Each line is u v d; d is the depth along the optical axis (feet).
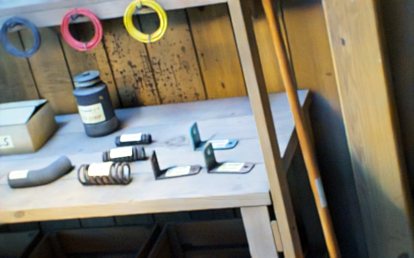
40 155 9.252
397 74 9.081
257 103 7.180
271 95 9.363
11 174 8.594
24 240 10.246
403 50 8.958
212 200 7.670
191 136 8.463
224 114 9.177
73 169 8.756
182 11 9.352
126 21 8.626
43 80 10.124
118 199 7.959
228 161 8.169
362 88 8.737
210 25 9.346
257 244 7.767
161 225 10.601
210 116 9.210
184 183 7.961
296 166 9.456
